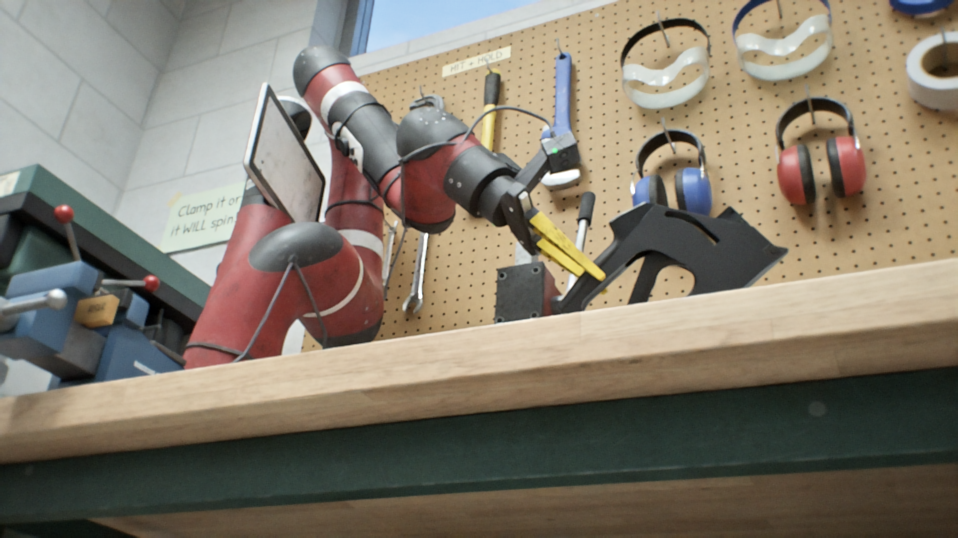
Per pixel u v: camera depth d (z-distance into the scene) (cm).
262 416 79.6
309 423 80.4
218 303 119.7
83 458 93.1
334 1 239.6
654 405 68.7
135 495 87.3
